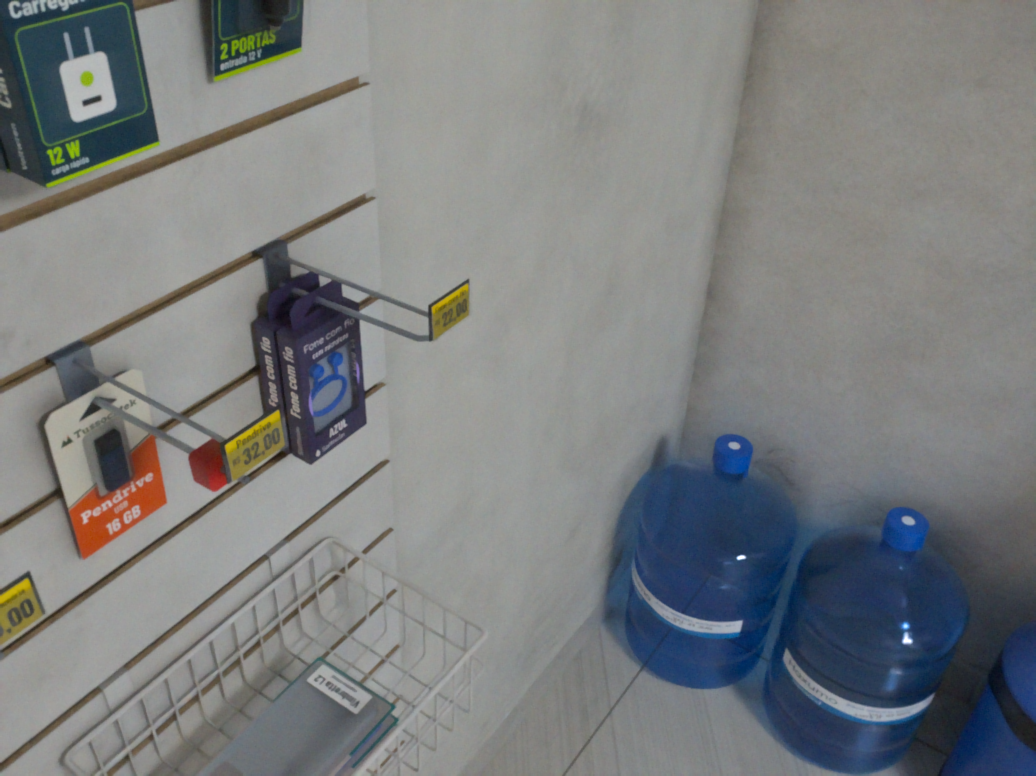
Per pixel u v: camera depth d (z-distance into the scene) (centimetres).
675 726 177.2
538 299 120.9
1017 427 151.9
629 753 172.5
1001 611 169.6
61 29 48.2
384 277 93.1
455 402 113.3
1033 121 130.3
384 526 106.8
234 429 80.8
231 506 84.1
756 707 181.1
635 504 184.5
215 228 71.0
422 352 103.5
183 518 79.7
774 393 175.2
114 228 63.9
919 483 166.8
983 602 170.8
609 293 138.1
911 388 159.2
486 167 100.5
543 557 155.1
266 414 56.2
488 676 154.5
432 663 135.1
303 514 93.4
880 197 147.1
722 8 133.9
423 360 104.3
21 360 61.8
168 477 76.5
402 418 105.1
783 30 143.5
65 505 69.1
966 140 136.2
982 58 130.2
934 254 146.5
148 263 67.2
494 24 92.6
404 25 82.3
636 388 161.5
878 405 164.2
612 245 133.0
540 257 117.3
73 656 75.2
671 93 130.5
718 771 170.4
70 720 77.5
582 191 119.9
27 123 48.8
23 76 47.5
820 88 144.5
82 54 49.6
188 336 72.7
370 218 85.2
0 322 59.6
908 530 149.2
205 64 65.0
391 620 116.3
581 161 116.9
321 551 98.3
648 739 174.9
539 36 99.6
